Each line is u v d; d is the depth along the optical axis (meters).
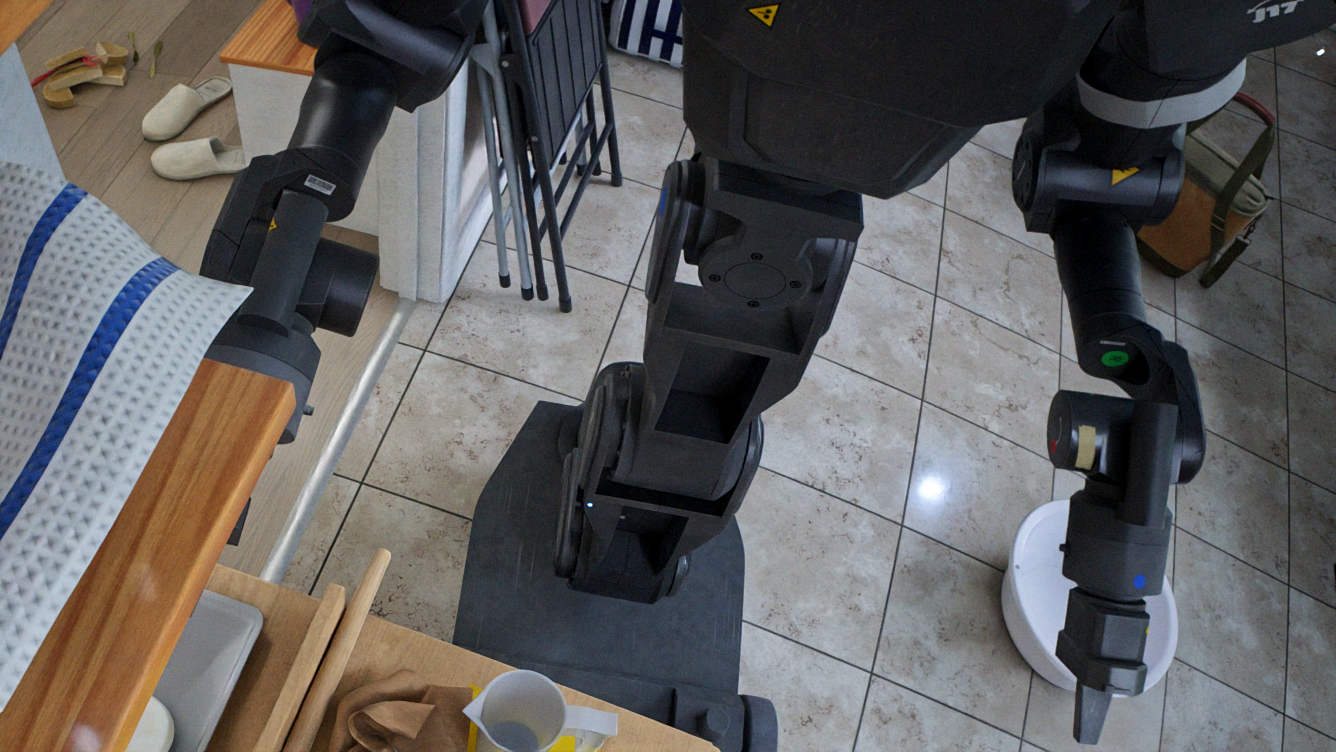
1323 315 1.908
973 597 1.738
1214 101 0.522
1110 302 0.645
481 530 1.625
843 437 1.838
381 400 1.897
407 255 1.831
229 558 1.821
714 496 1.132
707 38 0.519
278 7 1.668
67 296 0.341
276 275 0.623
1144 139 0.582
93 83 2.221
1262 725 1.637
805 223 0.707
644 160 2.056
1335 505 1.763
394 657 0.950
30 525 0.319
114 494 0.324
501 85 1.442
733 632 1.560
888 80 0.501
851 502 1.800
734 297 0.832
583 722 0.800
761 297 0.821
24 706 0.419
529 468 1.652
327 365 1.925
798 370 0.886
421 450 1.863
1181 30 0.446
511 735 0.918
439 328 1.938
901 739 1.673
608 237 1.991
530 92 1.435
